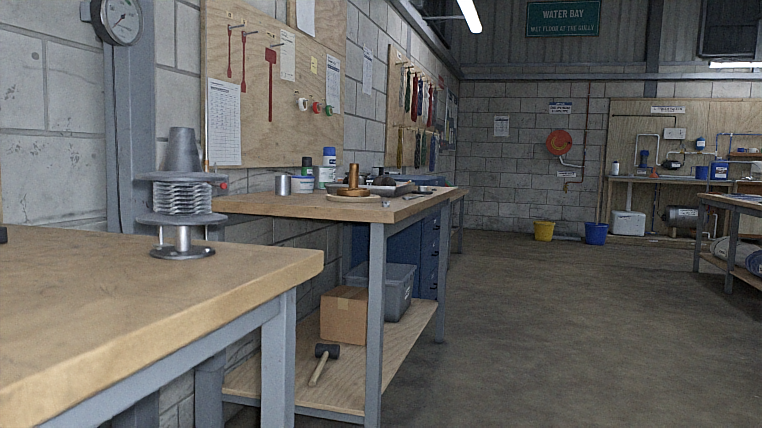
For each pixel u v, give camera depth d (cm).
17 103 117.3
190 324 56.9
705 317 382.5
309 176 226.5
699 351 311.9
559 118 763.7
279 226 245.7
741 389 260.5
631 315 381.1
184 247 84.8
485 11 793.3
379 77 388.0
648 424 222.2
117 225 139.4
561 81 758.3
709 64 665.2
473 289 440.6
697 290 464.8
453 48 813.1
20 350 43.6
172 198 80.7
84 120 135.0
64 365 41.4
